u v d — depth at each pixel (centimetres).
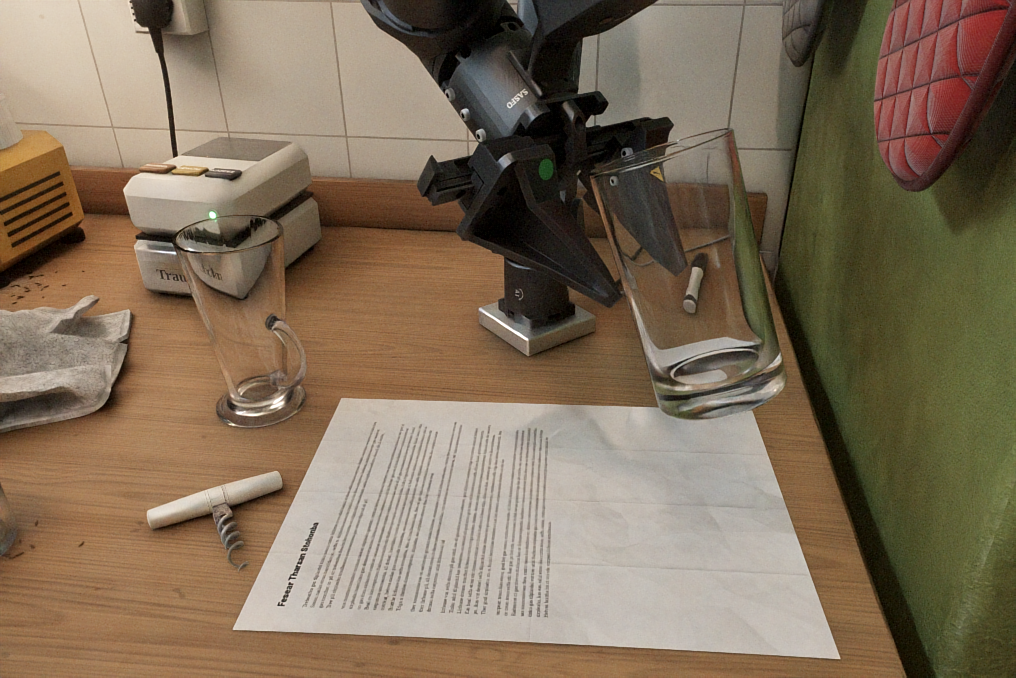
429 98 93.0
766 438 60.9
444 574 48.7
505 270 72.7
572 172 41.5
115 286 85.4
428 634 44.8
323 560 49.9
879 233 59.4
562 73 40.9
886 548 54.0
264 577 48.7
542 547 50.7
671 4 84.7
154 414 64.3
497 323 74.4
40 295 83.6
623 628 45.1
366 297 82.8
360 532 52.0
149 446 60.5
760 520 52.8
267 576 48.7
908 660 49.4
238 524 52.9
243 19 91.6
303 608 46.5
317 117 96.0
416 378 68.8
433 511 53.7
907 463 51.1
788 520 52.8
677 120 90.4
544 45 38.6
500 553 50.3
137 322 78.2
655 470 57.4
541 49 38.8
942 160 38.8
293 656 43.7
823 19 68.5
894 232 56.2
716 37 85.7
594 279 38.6
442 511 53.7
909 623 49.5
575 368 70.1
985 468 40.8
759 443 60.2
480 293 83.5
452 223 98.4
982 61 34.9
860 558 49.9
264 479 54.7
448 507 54.1
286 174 85.1
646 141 41.7
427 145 95.8
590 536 51.5
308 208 90.6
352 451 59.6
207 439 61.2
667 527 52.2
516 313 73.3
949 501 44.7
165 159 101.4
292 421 63.2
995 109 42.3
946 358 46.2
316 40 91.6
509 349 73.1
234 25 92.1
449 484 56.2
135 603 47.2
